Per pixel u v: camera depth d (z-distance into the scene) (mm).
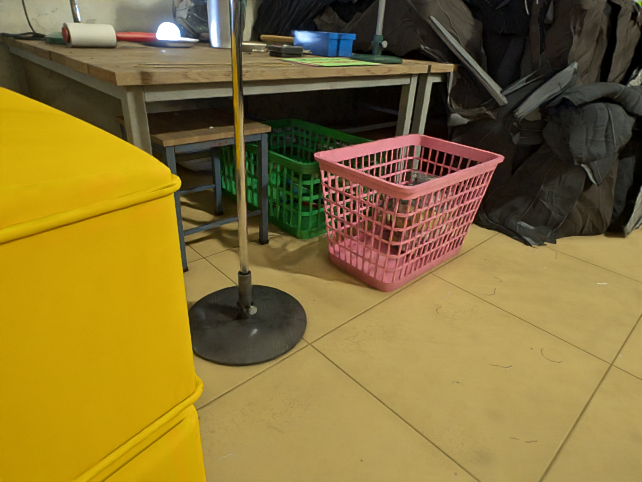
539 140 1176
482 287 967
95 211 166
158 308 213
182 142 822
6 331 157
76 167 165
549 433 618
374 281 929
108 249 180
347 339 779
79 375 189
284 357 727
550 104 1086
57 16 1383
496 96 1175
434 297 919
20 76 1321
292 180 1069
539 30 1127
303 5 1666
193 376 255
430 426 617
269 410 626
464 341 793
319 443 581
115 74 617
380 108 2308
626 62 1277
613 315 898
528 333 826
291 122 1502
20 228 147
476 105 1220
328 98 2361
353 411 633
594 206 1226
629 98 1018
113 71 620
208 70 713
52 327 171
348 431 601
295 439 585
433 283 971
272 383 673
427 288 950
